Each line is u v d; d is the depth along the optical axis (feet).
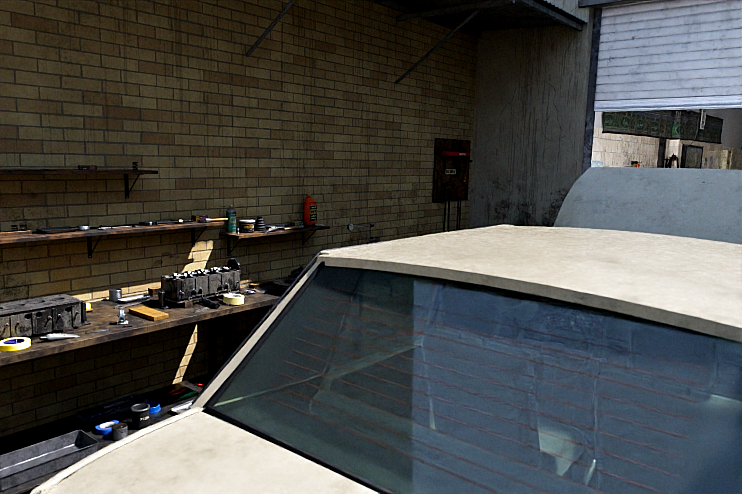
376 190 17.061
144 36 11.206
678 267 5.561
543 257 5.836
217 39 12.436
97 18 10.504
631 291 4.629
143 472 4.718
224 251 13.197
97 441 9.405
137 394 11.592
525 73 19.377
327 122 15.217
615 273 5.196
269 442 5.118
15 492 8.353
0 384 9.970
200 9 12.049
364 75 16.100
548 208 19.324
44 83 9.960
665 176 11.713
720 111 35.043
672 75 17.036
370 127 16.540
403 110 17.605
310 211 14.640
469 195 21.119
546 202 19.348
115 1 10.713
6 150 9.637
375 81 16.479
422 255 6.042
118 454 5.016
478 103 20.577
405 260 5.795
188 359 12.793
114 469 4.783
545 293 4.773
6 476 8.375
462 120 20.188
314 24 14.486
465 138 20.470
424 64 18.148
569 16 17.107
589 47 18.250
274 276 14.425
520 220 19.997
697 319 4.080
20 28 9.590
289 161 14.372
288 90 14.090
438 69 18.751
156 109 11.562
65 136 10.316
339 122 15.559
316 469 4.682
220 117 12.714
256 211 13.765
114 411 10.886
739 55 15.958
